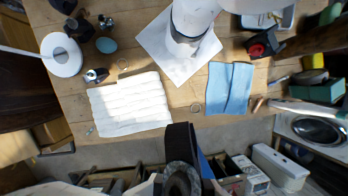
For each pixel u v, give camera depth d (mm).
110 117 384
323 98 327
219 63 370
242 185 1040
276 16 335
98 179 1227
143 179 1178
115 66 351
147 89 359
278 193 1028
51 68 320
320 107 273
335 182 1002
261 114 446
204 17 145
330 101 315
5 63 283
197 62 360
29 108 334
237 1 54
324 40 237
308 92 361
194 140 124
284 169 974
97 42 278
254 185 1013
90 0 295
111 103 370
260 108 437
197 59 357
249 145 1490
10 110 291
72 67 324
